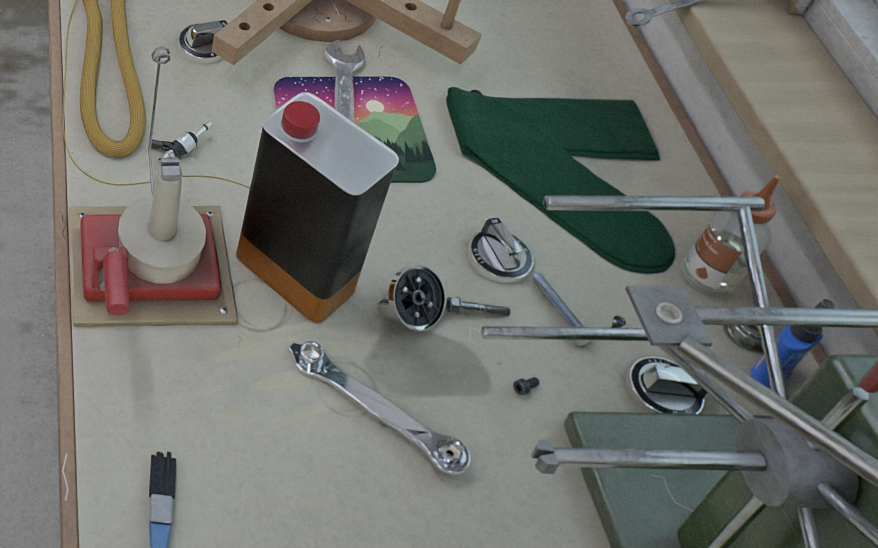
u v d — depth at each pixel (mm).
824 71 1220
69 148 1263
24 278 2220
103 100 1315
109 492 1001
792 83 1206
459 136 1294
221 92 1332
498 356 1111
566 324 1140
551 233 1214
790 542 844
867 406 774
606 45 1414
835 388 793
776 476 784
